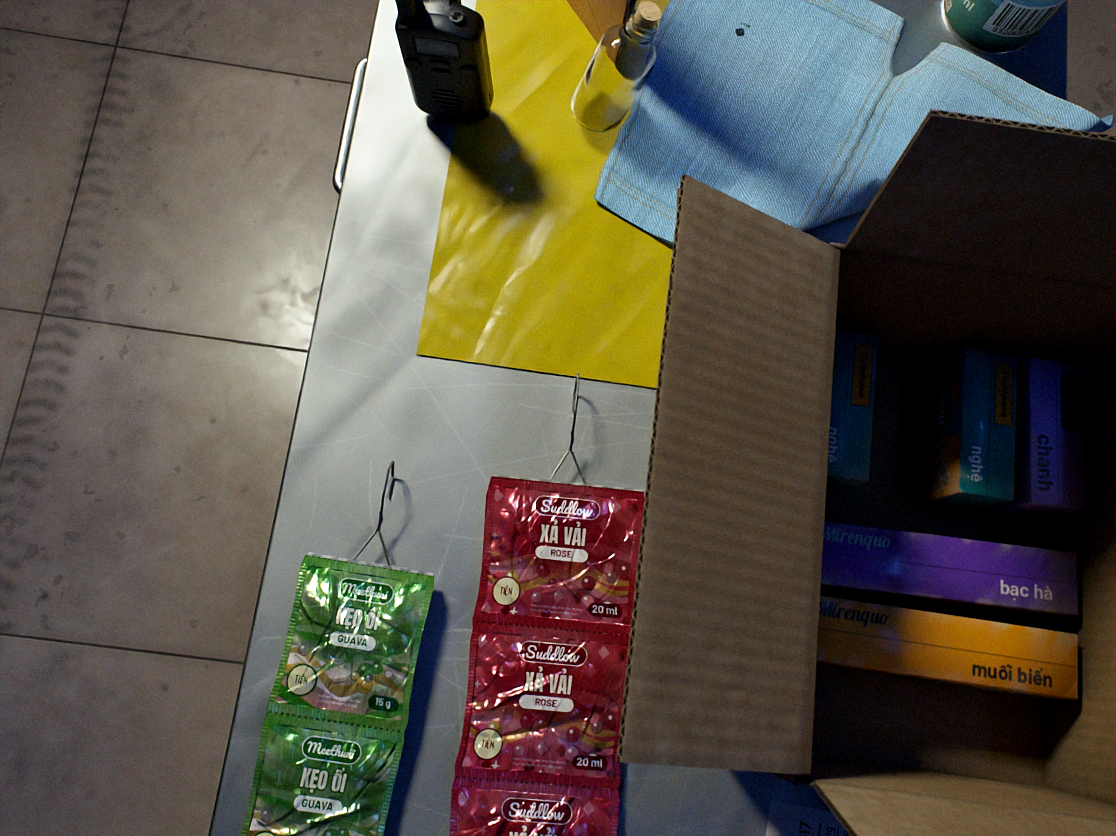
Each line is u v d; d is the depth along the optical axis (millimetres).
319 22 1544
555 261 657
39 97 1478
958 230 474
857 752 590
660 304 655
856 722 594
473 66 608
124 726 1272
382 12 695
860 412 578
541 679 578
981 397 585
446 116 665
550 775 568
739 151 683
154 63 1506
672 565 404
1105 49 1638
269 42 1529
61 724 1267
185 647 1301
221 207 1457
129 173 1459
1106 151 414
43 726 1265
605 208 669
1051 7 674
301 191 1472
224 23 1531
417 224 657
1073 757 569
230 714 1285
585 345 644
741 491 432
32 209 1434
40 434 1356
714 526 420
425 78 628
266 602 590
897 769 566
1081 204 447
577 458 626
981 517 631
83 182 1450
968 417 582
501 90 685
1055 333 573
